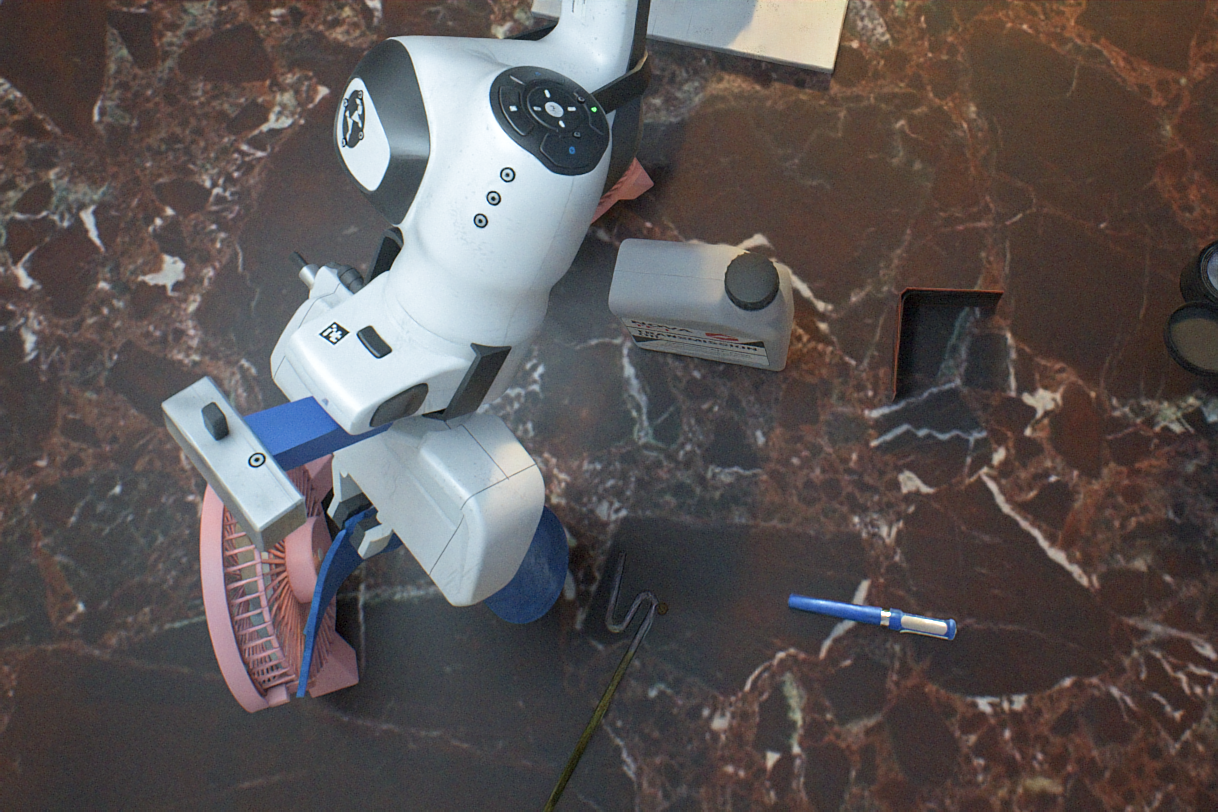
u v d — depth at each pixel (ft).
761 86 4.662
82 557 4.244
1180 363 4.115
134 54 4.751
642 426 4.314
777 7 4.704
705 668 4.095
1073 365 4.344
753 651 4.106
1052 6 4.731
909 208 4.515
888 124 4.609
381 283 2.689
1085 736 4.023
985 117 4.609
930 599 4.140
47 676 4.146
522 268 2.538
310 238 4.531
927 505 4.222
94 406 4.381
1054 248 4.463
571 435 4.311
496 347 2.624
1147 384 4.322
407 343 2.605
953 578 4.156
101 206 4.584
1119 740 4.018
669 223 4.517
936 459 4.263
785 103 4.641
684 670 4.095
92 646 4.166
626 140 2.925
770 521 4.217
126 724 4.100
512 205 2.474
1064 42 4.688
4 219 4.579
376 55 2.725
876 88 4.650
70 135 4.665
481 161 2.475
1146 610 4.121
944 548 4.183
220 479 2.446
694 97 4.655
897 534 4.197
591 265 4.479
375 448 2.834
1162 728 4.026
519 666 4.111
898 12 4.737
